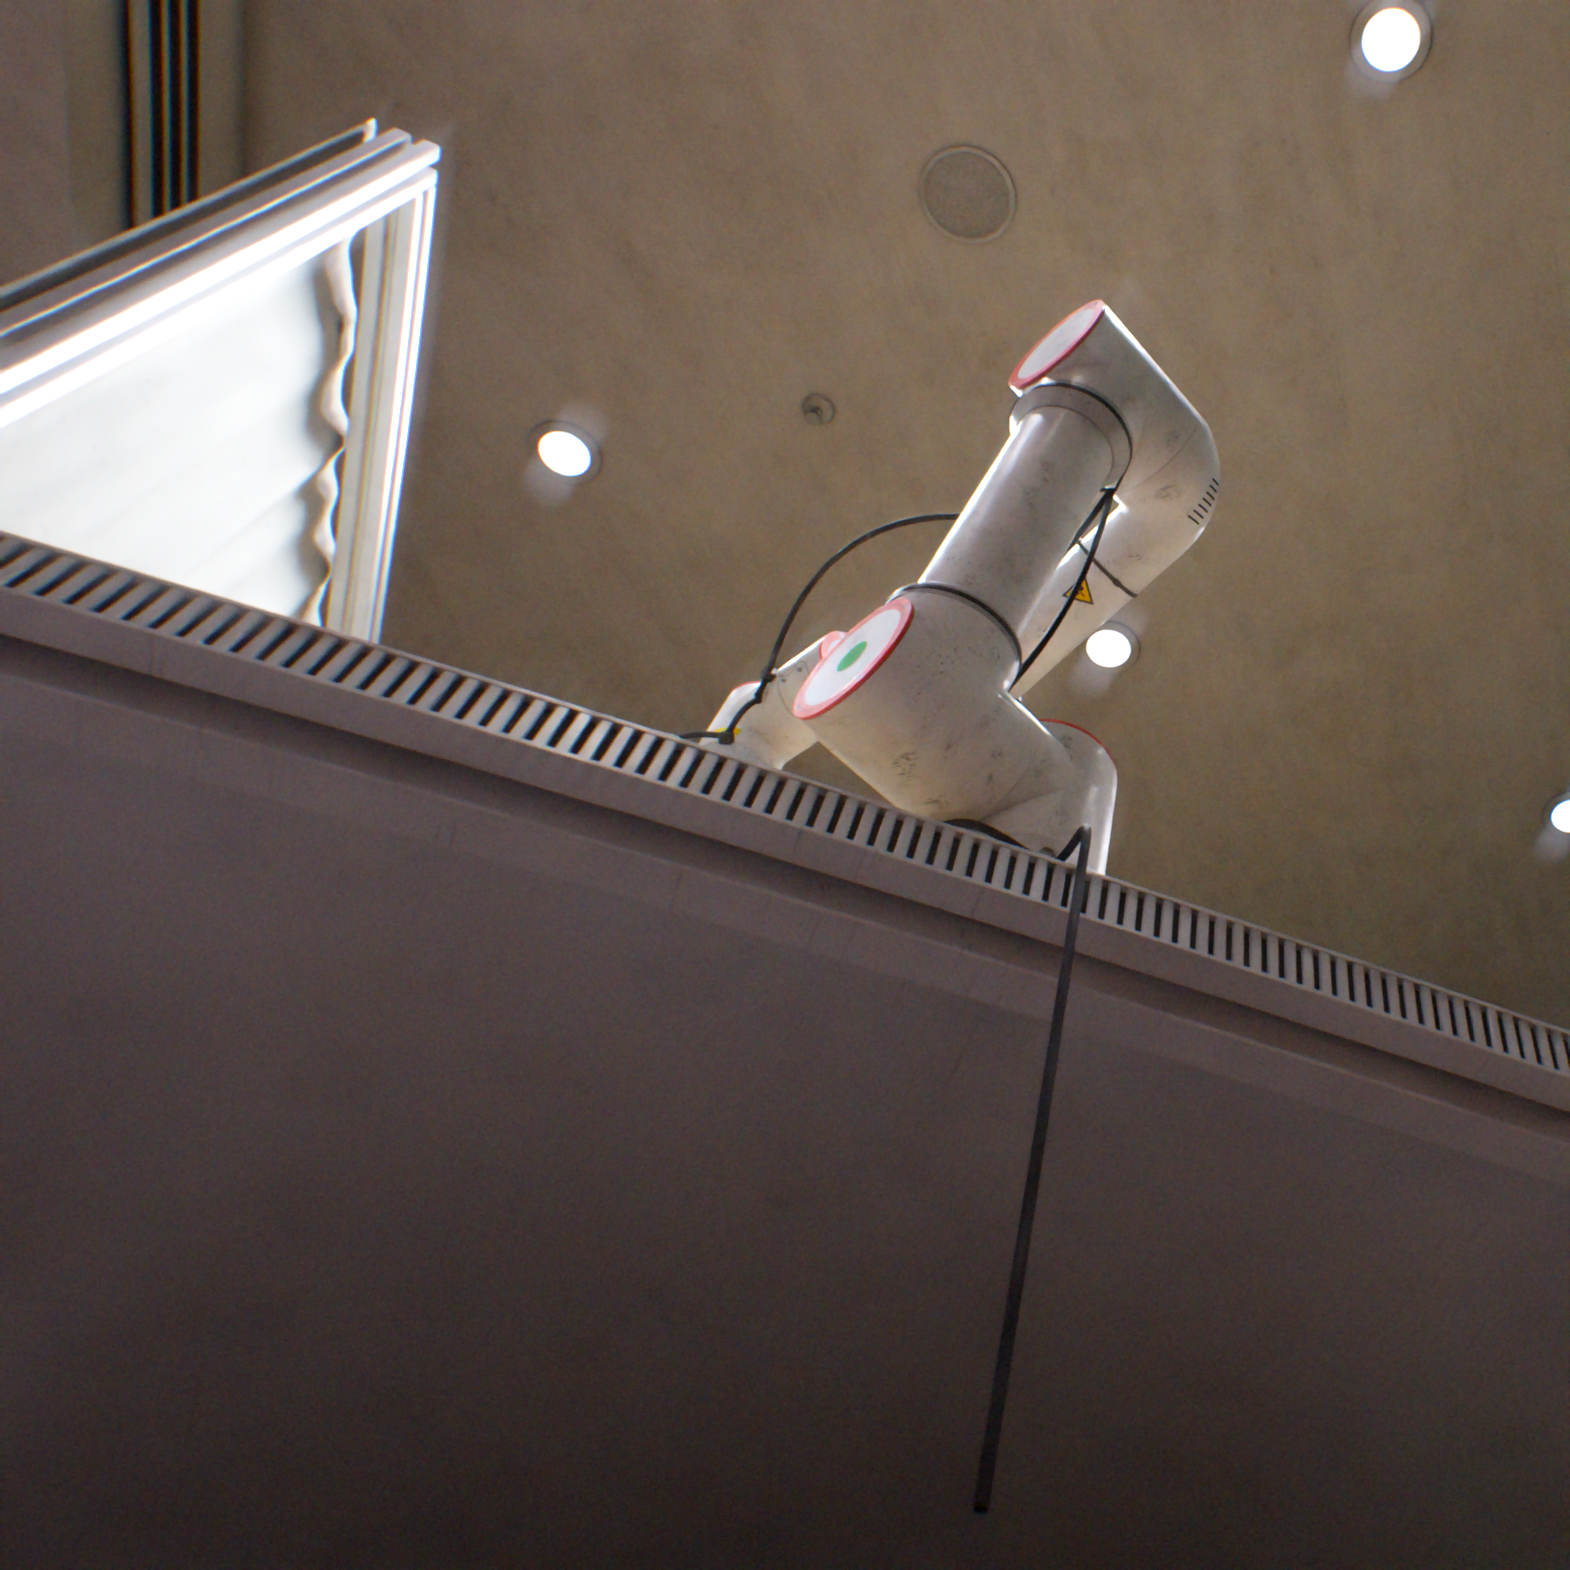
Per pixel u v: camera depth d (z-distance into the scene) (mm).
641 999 985
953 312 2860
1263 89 2615
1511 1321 1157
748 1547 1370
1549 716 3359
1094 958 938
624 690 3393
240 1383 1232
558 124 2693
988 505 1182
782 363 2931
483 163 2737
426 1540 1364
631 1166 1081
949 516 1343
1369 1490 1295
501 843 859
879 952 901
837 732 1029
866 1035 1000
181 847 917
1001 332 2879
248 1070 1028
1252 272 2797
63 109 2284
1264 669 3309
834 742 1042
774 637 3299
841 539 3152
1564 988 3844
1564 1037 1007
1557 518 3073
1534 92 2607
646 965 967
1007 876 912
